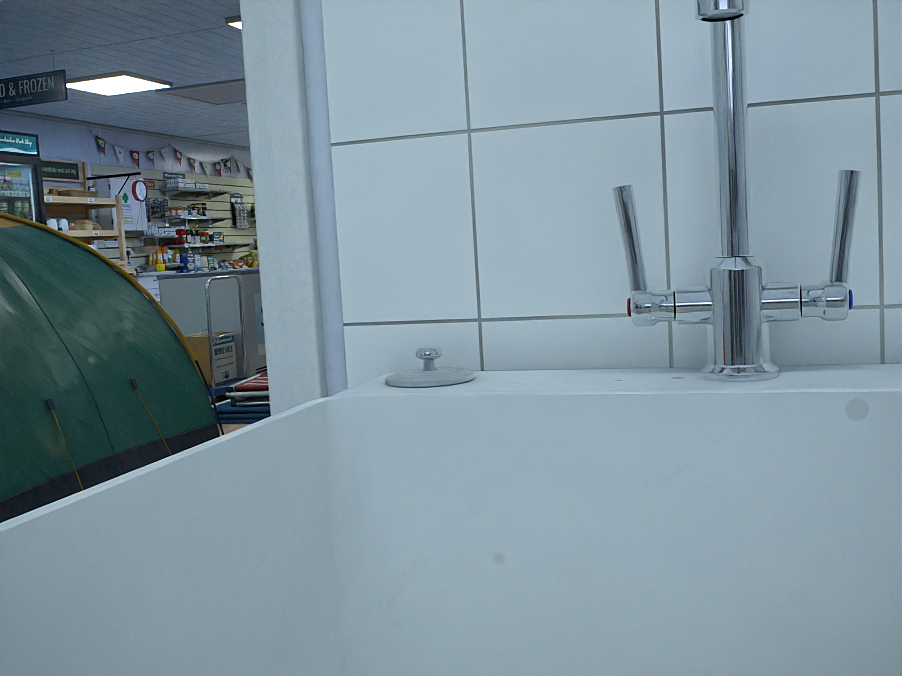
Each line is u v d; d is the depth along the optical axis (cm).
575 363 73.9
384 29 75.5
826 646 58.0
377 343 78.8
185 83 725.8
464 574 65.0
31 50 580.2
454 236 75.7
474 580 64.8
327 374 81.4
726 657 59.9
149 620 45.3
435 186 75.7
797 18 66.2
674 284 70.9
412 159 76.0
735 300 62.5
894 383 58.1
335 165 78.1
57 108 797.8
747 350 62.7
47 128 831.6
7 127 785.2
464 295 76.0
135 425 308.1
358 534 66.7
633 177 70.9
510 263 74.6
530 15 71.9
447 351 77.0
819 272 67.7
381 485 66.5
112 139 921.9
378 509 66.7
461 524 64.9
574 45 71.1
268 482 57.4
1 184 697.2
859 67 65.4
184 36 573.0
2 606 36.7
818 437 57.5
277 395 81.8
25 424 262.6
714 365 64.0
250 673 53.5
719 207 63.5
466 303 76.0
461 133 74.6
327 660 62.8
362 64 76.4
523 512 63.5
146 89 720.7
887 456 56.4
